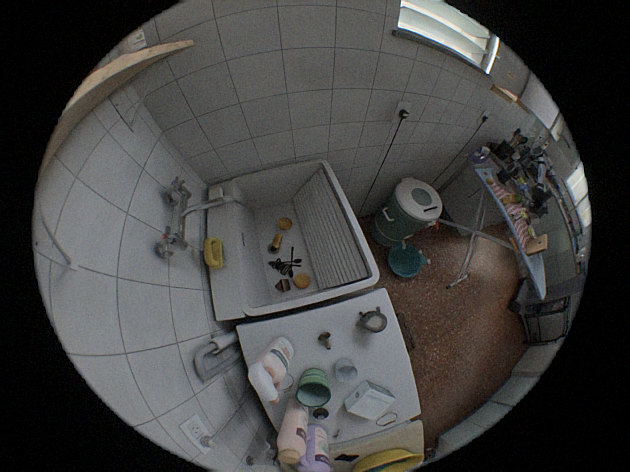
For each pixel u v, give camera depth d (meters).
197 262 0.476
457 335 1.035
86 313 0.086
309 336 0.445
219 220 0.584
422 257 1.364
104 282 0.148
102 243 0.163
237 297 0.468
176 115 0.344
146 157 0.304
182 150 0.468
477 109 0.500
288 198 0.886
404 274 1.262
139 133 0.265
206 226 0.600
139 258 0.251
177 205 0.436
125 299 0.182
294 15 0.169
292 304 0.460
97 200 0.157
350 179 0.943
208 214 0.596
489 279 1.223
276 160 0.670
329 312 0.475
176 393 0.165
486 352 0.879
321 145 0.653
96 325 0.095
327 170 0.674
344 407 0.331
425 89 0.430
